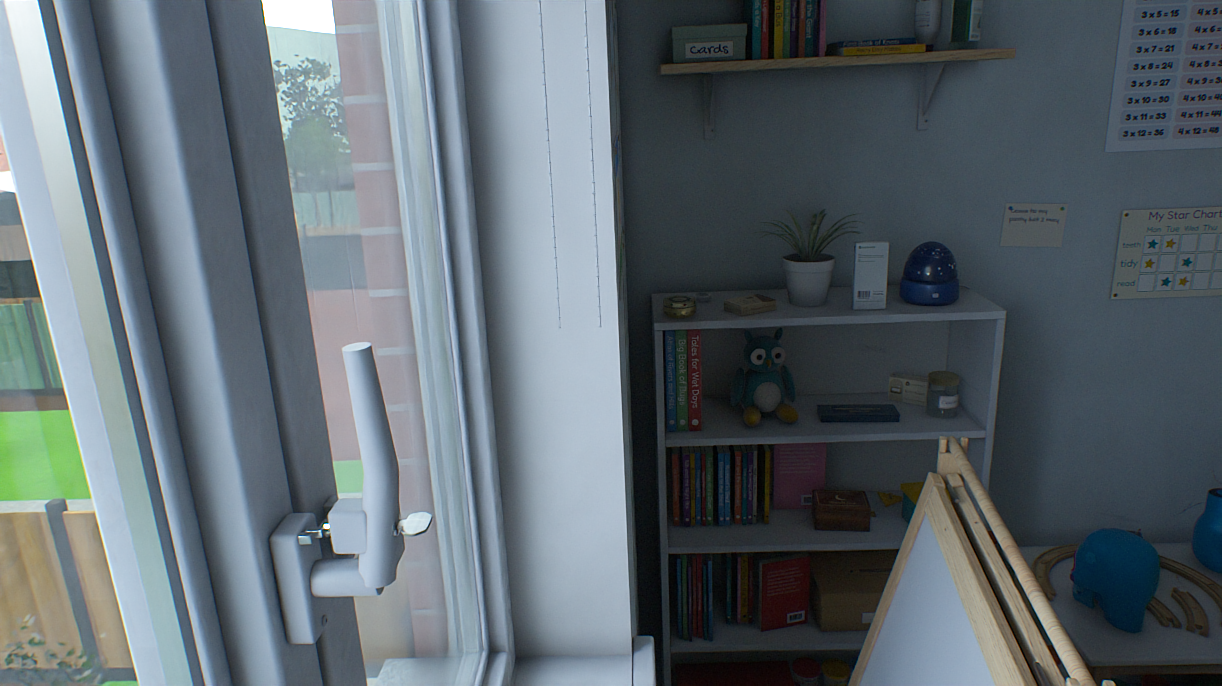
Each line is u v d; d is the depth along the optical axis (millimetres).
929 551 1259
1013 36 1883
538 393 1031
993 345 1811
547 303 997
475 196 962
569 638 1136
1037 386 2126
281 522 423
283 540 409
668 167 1995
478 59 917
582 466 1059
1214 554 2041
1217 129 1925
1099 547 1871
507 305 999
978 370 1896
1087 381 2118
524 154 946
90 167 332
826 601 2055
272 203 420
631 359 2141
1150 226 1993
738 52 1751
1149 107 1916
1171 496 2204
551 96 926
